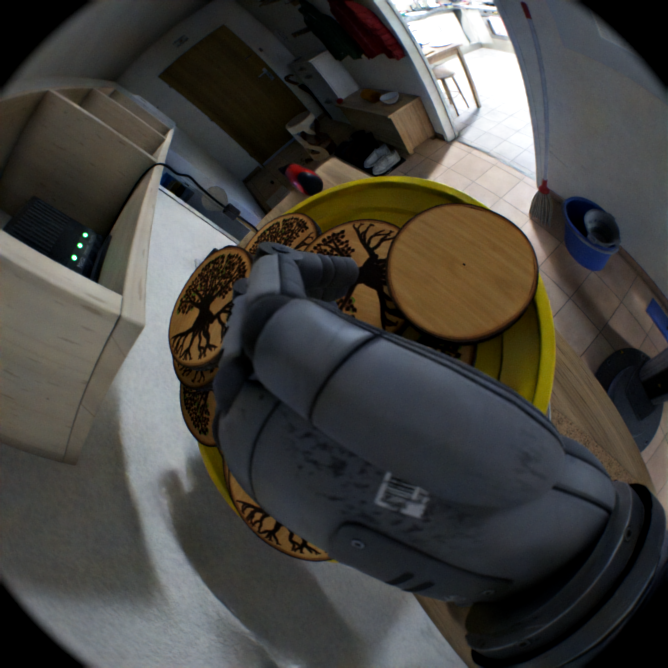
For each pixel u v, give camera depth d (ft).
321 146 8.433
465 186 5.437
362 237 0.635
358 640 0.735
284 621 0.662
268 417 0.177
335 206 0.869
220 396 0.206
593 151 2.275
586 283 3.556
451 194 0.631
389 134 6.345
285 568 0.914
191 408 0.729
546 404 0.396
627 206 2.309
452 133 5.881
